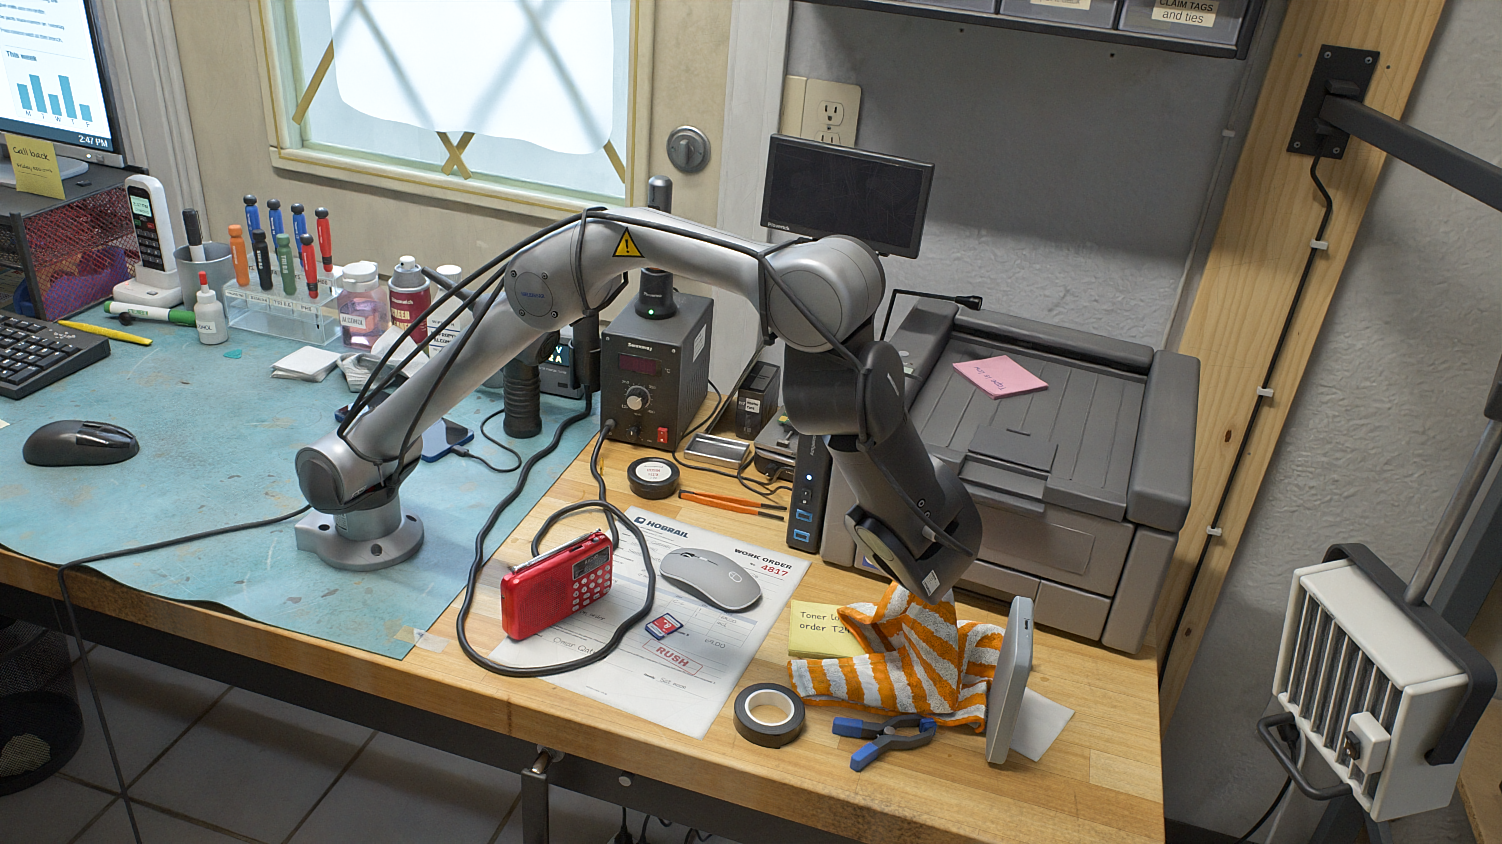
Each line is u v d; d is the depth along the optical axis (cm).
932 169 109.9
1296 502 147.3
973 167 139.1
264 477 120.0
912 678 98.4
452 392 94.3
